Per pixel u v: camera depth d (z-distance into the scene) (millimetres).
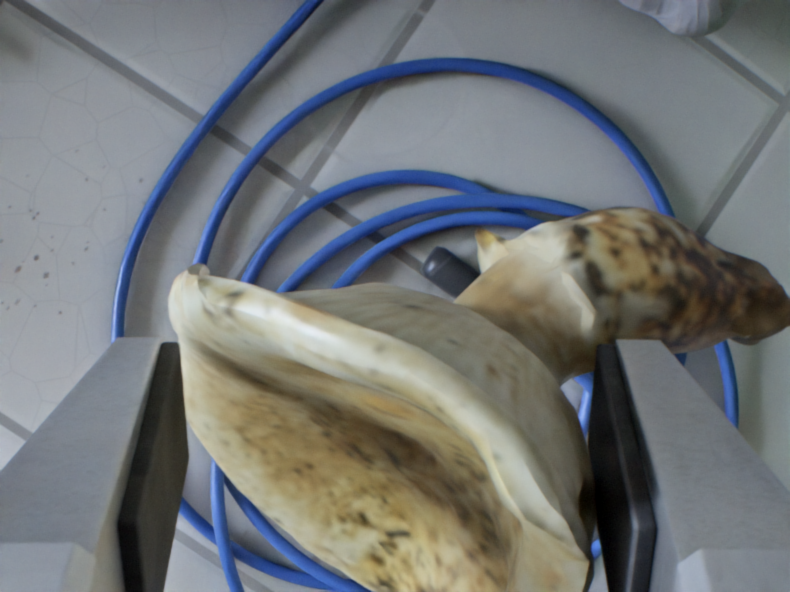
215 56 413
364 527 181
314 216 420
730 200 419
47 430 142
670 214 415
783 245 421
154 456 142
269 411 170
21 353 426
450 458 152
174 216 420
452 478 157
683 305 156
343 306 140
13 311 424
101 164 418
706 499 127
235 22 411
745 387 428
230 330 141
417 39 412
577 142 417
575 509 136
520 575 141
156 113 415
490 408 127
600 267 155
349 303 141
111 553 132
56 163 417
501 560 163
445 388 127
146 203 415
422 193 419
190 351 166
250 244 421
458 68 409
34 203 419
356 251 422
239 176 413
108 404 146
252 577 436
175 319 161
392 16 411
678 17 384
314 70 413
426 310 142
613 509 143
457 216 414
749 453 133
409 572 181
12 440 430
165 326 425
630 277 155
